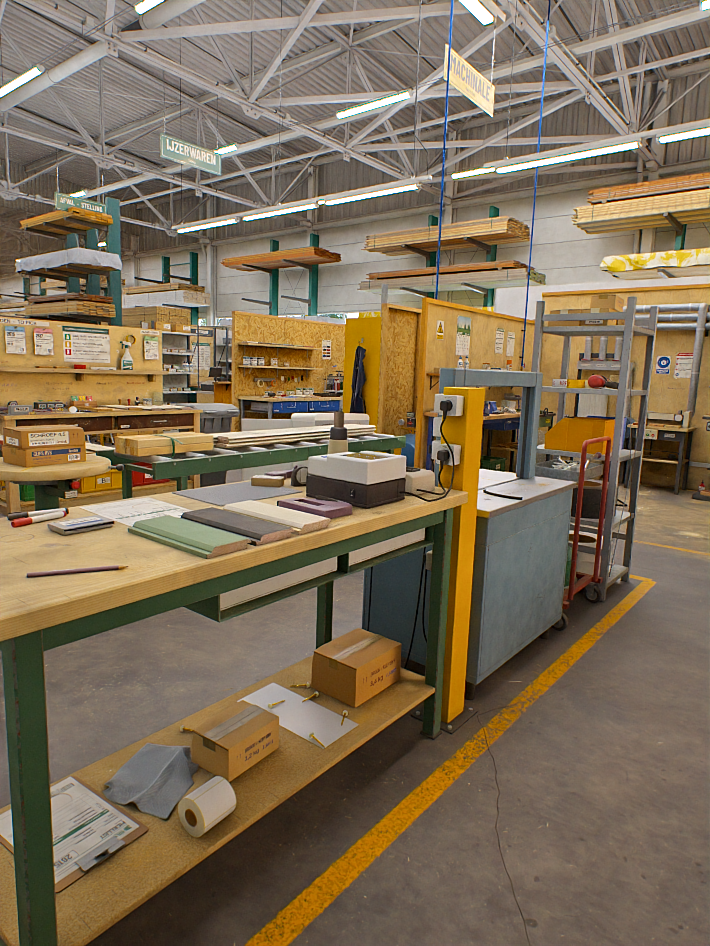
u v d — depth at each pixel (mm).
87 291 15231
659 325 7369
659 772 2055
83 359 5322
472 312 6899
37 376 5041
